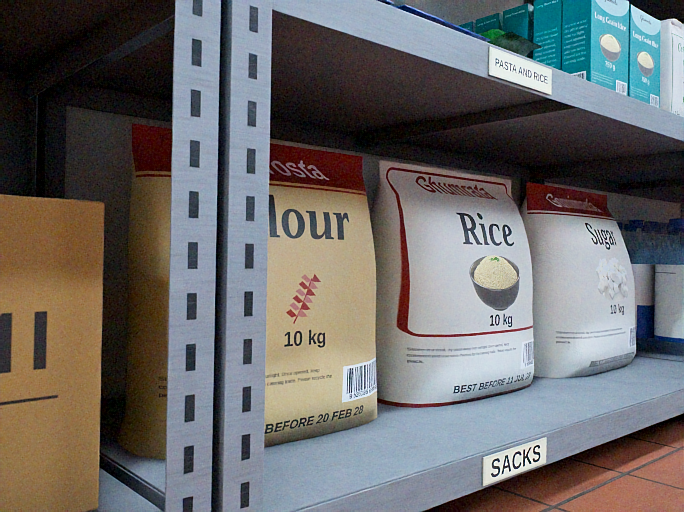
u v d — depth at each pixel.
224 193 0.507
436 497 0.671
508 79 0.749
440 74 0.831
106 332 0.947
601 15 0.992
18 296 0.499
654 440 1.135
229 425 0.503
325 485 0.609
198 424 0.485
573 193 1.332
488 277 0.985
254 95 0.517
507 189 1.177
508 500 0.844
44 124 0.854
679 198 2.293
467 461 0.705
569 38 1.000
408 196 0.958
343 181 0.878
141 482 0.616
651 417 1.011
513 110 0.992
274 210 0.755
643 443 1.115
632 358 1.333
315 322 0.752
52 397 0.516
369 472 0.647
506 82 0.750
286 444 0.737
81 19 0.654
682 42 1.188
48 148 0.887
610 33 1.008
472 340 0.952
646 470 0.973
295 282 0.742
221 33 0.515
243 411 0.511
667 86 1.165
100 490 0.586
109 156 0.949
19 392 0.500
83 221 0.533
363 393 0.810
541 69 0.794
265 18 0.524
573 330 1.173
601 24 0.992
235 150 0.506
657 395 1.037
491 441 0.763
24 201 0.501
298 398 0.738
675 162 1.395
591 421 0.885
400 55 0.754
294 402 0.734
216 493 0.507
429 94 0.935
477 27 1.133
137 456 0.685
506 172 1.596
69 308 0.525
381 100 0.976
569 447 0.847
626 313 1.274
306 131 1.181
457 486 0.693
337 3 0.578
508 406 0.943
